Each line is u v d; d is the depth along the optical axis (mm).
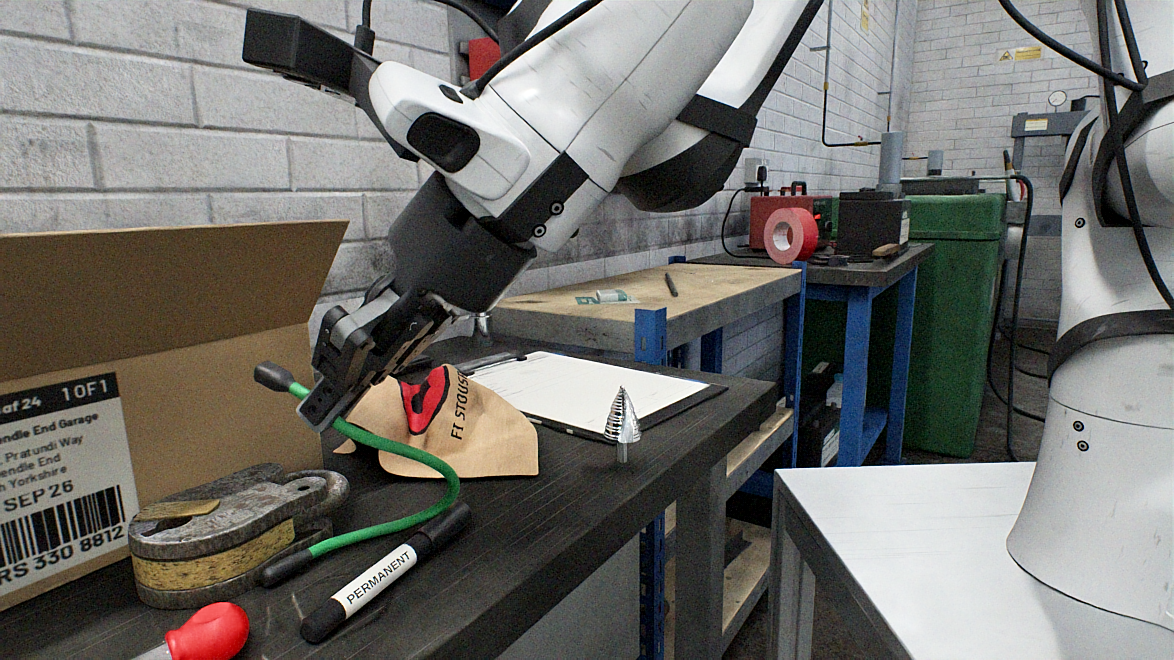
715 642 851
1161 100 373
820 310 2689
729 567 1593
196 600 379
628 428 561
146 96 720
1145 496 455
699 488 793
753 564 1604
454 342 1071
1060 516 498
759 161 2259
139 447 434
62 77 657
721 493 813
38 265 334
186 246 391
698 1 297
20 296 339
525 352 977
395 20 985
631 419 561
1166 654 425
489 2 1114
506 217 320
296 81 339
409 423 616
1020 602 481
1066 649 431
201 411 467
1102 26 396
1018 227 2736
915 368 2522
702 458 631
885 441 2638
